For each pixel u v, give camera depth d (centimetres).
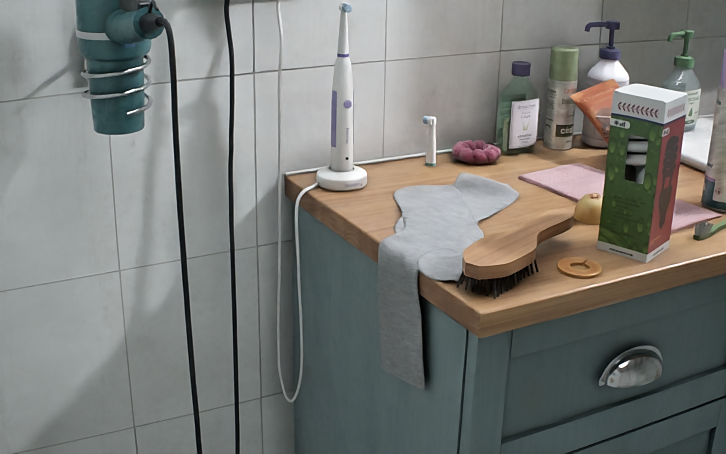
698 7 164.2
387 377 121.6
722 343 124.4
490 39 146.1
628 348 115.4
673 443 126.8
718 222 123.0
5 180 119.3
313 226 134.3
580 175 138.5
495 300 100.8
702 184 137.4
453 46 143.5
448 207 125.1
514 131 146.2
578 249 113.9
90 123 122.1
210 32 125.5
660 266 109.5
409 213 122.8
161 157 128.2
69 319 129.7
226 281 139.1
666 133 105.4
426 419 114.2
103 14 107.0
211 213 134.4
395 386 120.0
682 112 107.6
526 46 149.7
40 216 123.1
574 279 105.9
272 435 152.2
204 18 124.4
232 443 149.1
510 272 101.3
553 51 146.9
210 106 129.0
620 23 157.0
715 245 115.6
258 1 127.1
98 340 132.8
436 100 145.3
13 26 113.4
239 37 127.6
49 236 124.5
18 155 119.1
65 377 132.2
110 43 108.2
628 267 109.1
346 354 131.4
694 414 125.5
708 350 123.4
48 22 115.2
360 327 126.2
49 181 122.1
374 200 128.5
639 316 113.1
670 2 160.7
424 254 110.3
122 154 125.5
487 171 140.8
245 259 139.3
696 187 136.1
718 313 121.7
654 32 161.2
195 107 128.1
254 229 138.4
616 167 109.5
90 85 112.5
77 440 136.4
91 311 130.8
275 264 141.9
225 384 144.9
